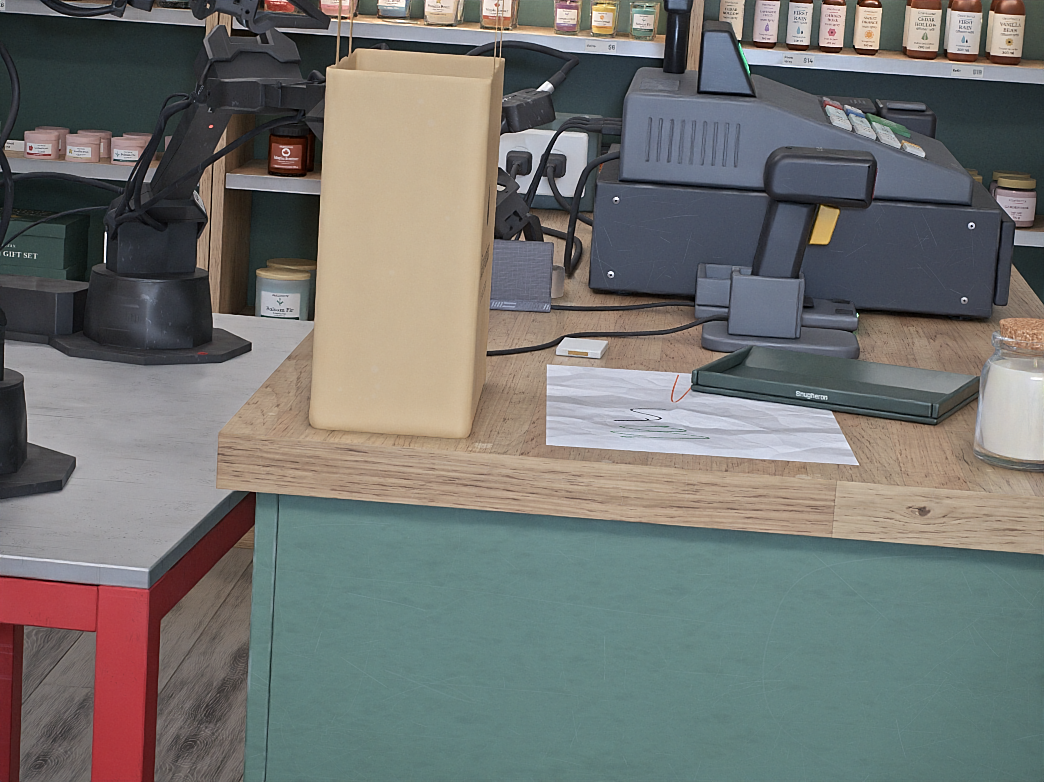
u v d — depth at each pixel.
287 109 2.535
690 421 1.898
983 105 5.099
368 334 1.781
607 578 1.778
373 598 1.793
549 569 1.780
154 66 5.199
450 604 1.790
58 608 1.995
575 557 1.777
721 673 1.785
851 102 3.087
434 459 1.756
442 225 1.765
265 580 1.796
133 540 2.057
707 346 2.192
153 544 2.049
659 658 1.786
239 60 2.576
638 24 4.886
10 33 5.208
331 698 1.808
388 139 1.756
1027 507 1.734
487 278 1.931
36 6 4.887
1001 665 1.770
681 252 2.428
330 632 1.799
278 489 1.768
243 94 2.523
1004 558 1.757
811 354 2.112
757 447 1.825
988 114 5.102
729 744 1.794
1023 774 1.783
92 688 4.182
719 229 2.422
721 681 1.786
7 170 2.155
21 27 5.204
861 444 1.859
